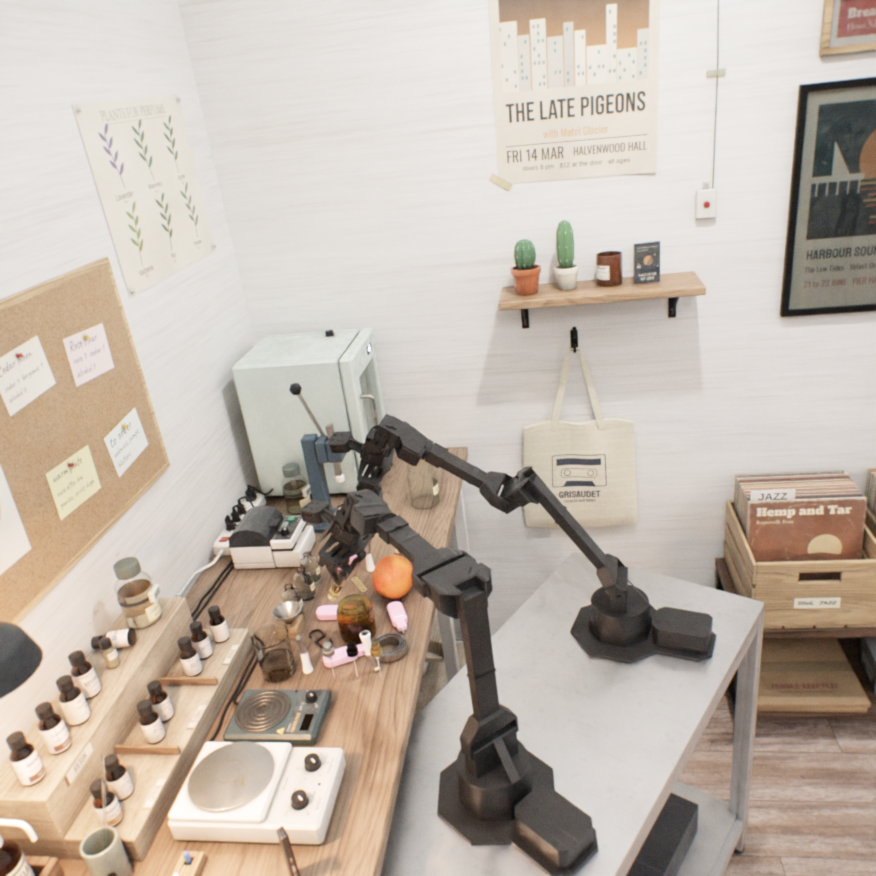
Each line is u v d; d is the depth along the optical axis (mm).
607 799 1316
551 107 2016
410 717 1436
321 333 2304
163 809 1273
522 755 1319
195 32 2041
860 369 2221
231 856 1198
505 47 1967
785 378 2259
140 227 1776
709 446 2382
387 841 1290
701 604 1755
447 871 1228
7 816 1196
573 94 1996
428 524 2044
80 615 1495
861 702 2293
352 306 2321
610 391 2342
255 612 1773
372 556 1933
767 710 2342
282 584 1864
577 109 2010
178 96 1995
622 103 1991
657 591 1816
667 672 1572
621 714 1485
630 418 2372
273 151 2151
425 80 2025
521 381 2362
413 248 2223
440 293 2271
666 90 1968
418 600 1744
